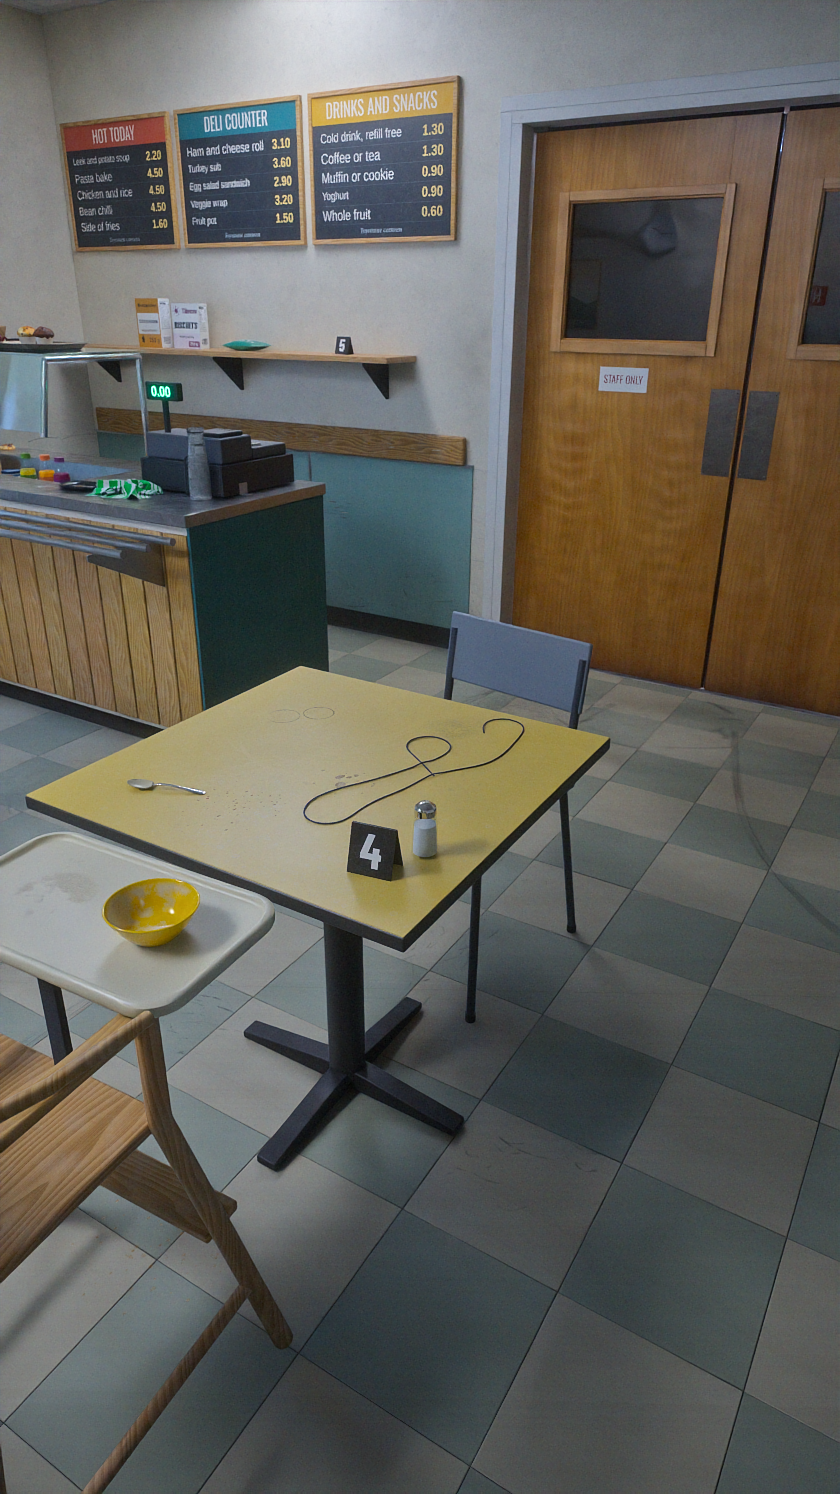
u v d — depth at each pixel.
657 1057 2.071
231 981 2.291
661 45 3.227
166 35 4.179
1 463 4.134
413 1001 2.196
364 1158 1.818
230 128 4.159
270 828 1.481
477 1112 1.924
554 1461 1.342
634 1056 2.073
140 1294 1.564
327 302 4.237
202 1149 1.834
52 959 1.173
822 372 3.399
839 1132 1.887
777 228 3.313
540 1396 1.422
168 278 4.642
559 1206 1.724
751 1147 1.850
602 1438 1.370
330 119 3.908
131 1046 2.087
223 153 4.220
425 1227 1.682
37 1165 1.132
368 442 4.349
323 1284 1.582
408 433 4.229
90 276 4.893
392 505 4.431
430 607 4.525
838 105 3.115
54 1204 1.083
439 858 1.404
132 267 4.732
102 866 1.369
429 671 4.267
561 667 2.205
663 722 3.762
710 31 3.141
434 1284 1.584
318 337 4.324
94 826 1.499
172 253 4.577
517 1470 1.331
